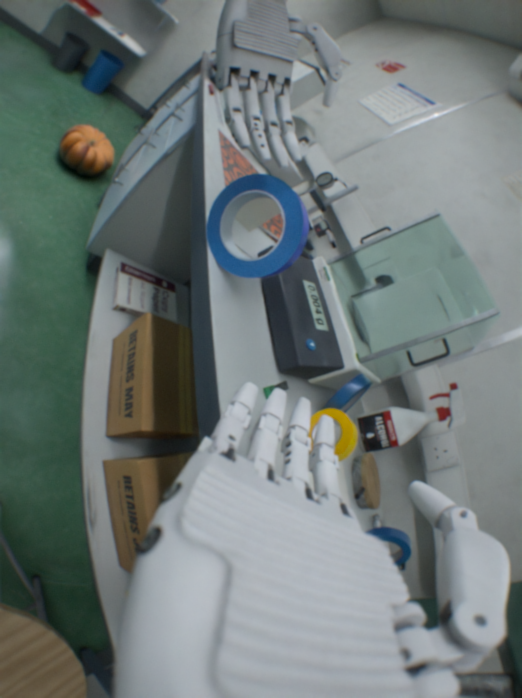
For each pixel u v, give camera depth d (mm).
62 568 525
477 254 562
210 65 1054
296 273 374
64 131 1043
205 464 76
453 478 454
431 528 476
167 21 1027
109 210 845
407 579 455
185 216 893
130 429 618
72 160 973
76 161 987
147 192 759
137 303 944
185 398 740
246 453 220
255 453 111
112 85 1437
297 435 142
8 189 736
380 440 497
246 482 69
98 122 1312
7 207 731
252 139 185
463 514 70
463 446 495
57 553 541
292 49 140
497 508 390
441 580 50
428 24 730
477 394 505
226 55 129
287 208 237
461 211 604
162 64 1388
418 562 459
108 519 602
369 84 940
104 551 541
